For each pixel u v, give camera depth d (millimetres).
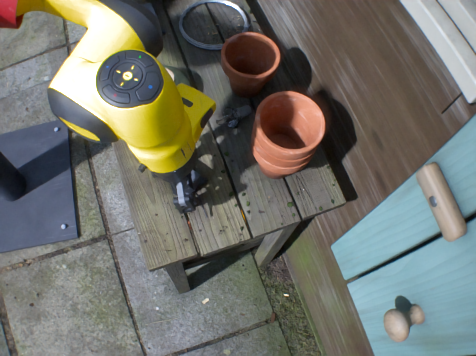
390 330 323
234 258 1480
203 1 898
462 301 264
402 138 597
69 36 1821
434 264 293
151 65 413
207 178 747
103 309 1383
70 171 1552
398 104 584
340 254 479
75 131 506
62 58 1769
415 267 322
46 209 1489
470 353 261
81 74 436
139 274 1440
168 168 545
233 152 769
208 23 885
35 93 1693
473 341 255
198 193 735
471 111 437
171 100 434
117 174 1574
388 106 608
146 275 1440
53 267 1424
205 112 554
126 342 1346
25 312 1352
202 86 820
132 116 412
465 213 243
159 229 707
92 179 1562
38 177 1535
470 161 225
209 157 763
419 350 343
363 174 767
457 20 394
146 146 471
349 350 1107
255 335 1383
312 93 868
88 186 1549
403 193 312
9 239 1435
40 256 1440
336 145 833
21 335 1318
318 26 747
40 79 1722
